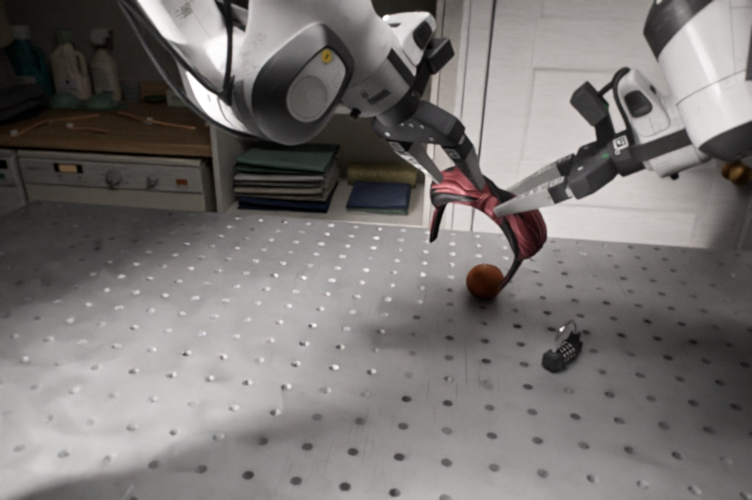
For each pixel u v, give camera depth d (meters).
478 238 1.226
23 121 2.026
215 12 0.593
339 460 0.645
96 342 0.840
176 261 1.088
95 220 1.260
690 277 1.084
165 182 1.865
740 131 0.545
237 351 0.829
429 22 0.644
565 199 0.725
